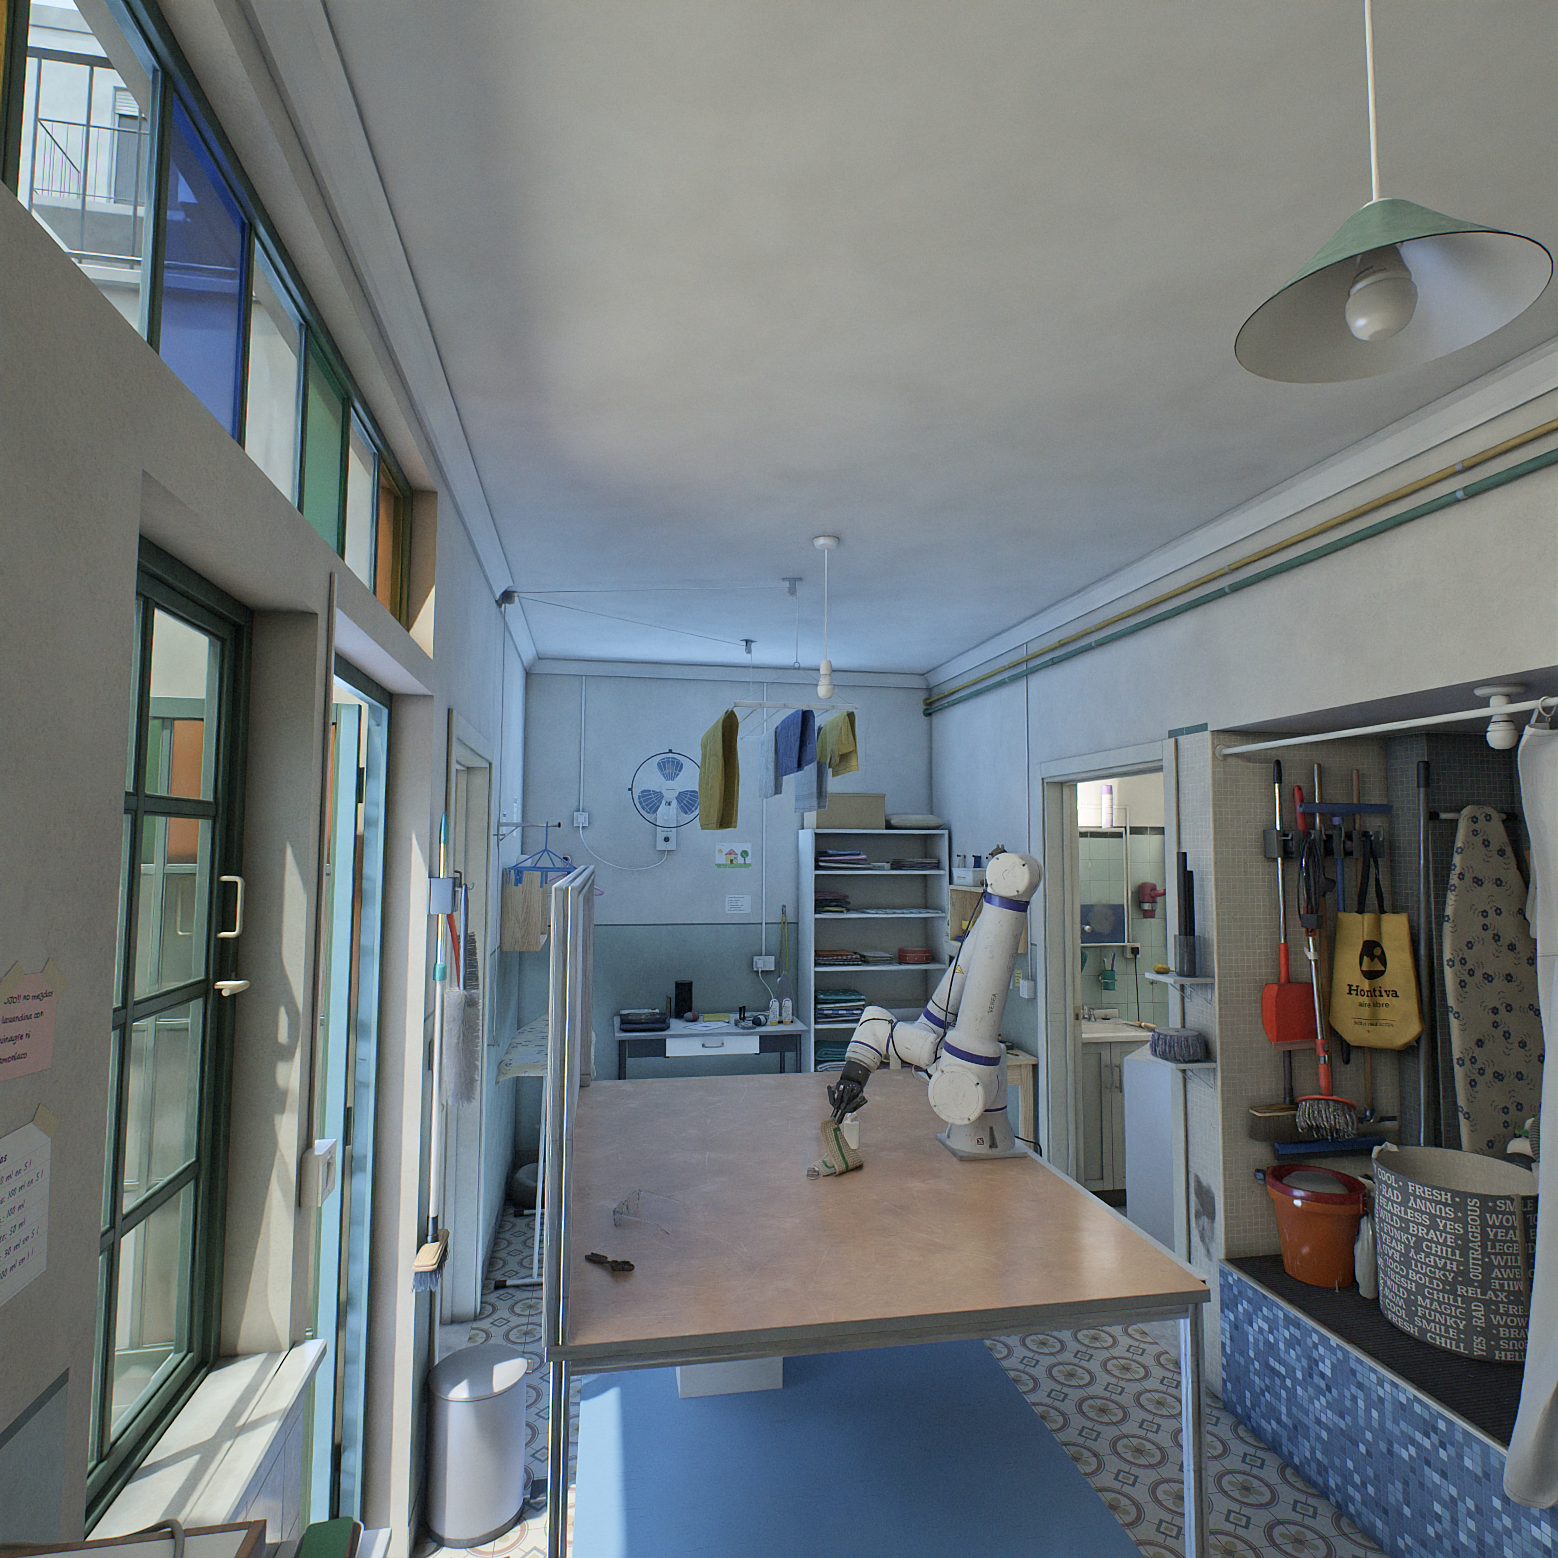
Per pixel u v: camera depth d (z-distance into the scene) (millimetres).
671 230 1600
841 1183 2457
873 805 5267
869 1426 2461
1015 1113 4474
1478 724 2910
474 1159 3491
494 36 1218
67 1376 780
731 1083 3491
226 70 1104
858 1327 1748
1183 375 2081
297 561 1325
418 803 2388
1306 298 977
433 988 2488
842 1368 2735
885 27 1202
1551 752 2000
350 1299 2247
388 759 2360
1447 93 1302
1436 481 2240
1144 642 3479
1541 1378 1920
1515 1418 2145
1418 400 2192
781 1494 2201
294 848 1397
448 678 2637
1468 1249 2408
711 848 5412
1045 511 2925
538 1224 3859
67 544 758
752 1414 2511
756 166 1449
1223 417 2283
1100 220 1569
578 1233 2132
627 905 5299
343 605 1562
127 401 848
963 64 1258
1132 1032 4641
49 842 741
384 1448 2271
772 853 5477
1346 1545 2357
